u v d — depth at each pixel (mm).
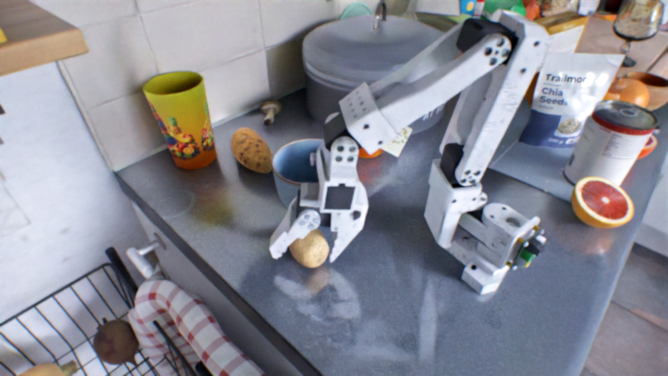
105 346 541
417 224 471
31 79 443
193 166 559
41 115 467
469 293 392
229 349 426
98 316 667
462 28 289
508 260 377
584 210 442
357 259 428
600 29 983
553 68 530
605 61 518
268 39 666
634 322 1345
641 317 1361
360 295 391
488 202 502
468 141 326
